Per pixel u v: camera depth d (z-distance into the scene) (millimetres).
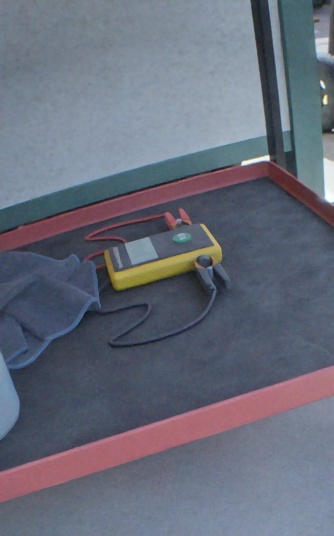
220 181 809
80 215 793
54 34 787
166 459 657
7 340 580
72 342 576
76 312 588
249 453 639
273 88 711
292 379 434
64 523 616
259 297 571
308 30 853
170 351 532
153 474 644
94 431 471
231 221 716
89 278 663
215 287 571
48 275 688
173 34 827
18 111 850
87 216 796
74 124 886
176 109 909
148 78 865
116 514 612
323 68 1264
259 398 436
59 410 500
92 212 794
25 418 501
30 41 785
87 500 635
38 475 431
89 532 601
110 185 967
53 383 531
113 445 430
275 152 773
